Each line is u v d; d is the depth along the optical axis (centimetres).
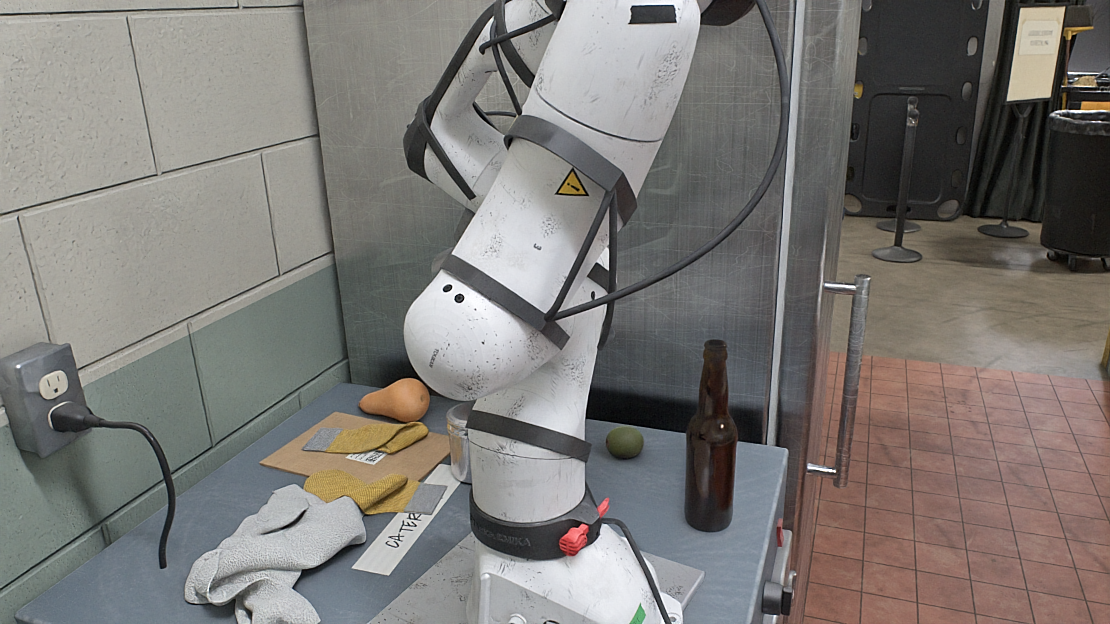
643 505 103.7
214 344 119.4
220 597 87.0
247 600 86.0
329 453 117.3
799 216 110.1
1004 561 247.1
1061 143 486.7
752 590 88.1
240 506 105.9
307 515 97.3
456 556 93.3
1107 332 411.1
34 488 94.2
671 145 112.9
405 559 94.8
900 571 244.6
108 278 101.1
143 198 104.9
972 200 630.3
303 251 136.6
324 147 132.8
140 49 102.0
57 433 91.4
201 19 110.8
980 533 260.5
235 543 96.3
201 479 119.6
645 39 56.0
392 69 123.7
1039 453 304.6
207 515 104.1
